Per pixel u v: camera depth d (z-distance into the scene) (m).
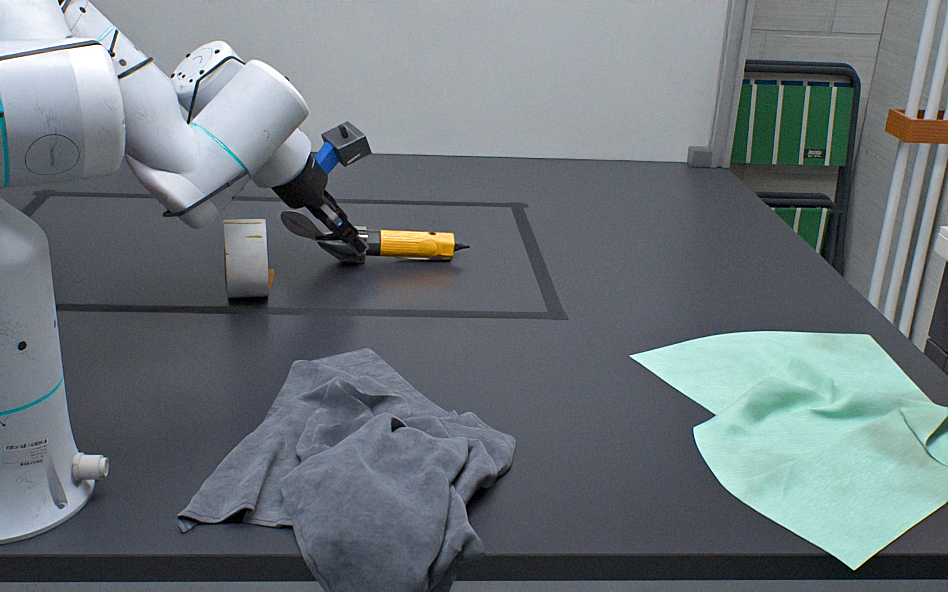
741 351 1.335
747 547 0.956
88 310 1.362
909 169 2.460
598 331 1.375
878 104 2.615
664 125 2.131
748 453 1.106
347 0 1.995
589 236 1.716
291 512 0.956
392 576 0.900
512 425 1.140
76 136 0.838
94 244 1.581
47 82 0.822
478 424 1.131
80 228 1.641
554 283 1.521
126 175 1.906
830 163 2.649
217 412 1.136
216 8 1.986
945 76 2.196
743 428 1.138
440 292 1.471
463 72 2.063
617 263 1.608
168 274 1.486
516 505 1.000
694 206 1.890
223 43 1.328
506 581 0.954
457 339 1.333
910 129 2.162
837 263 2.699
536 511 0.993
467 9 2.015
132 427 1.100
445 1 2.007
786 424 1.167
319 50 2.029
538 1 2.018
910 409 1.177
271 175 1.398
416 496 0.955
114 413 1.124
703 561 0.947
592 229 1.749
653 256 1.643
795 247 1.712
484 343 1.326
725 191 1.985
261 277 1.372
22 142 0.818
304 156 1.410
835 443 1.111
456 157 2.118
